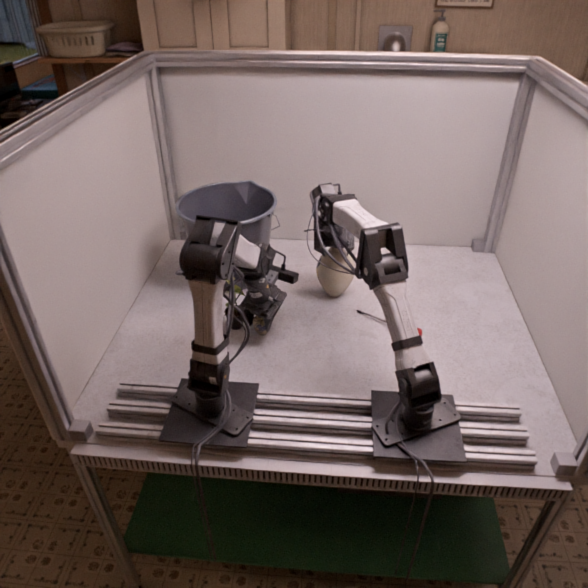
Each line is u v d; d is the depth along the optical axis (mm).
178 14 2118
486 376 1328
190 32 2156
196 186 1838
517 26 2284
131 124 1513
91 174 1284
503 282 1684
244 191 1704
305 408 1239
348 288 1662
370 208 1826
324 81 1587
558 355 1274
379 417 1173
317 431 1182
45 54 4867
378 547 1543
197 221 1050
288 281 1415
